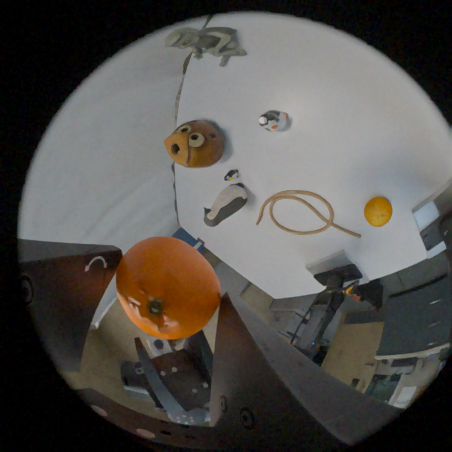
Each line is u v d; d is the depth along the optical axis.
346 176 0.241
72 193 0.153
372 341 1.185
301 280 0.629
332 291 0.376
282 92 0.172
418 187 0.132
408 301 0.851
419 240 0.187
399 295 1.082
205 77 0.182
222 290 1.520
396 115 0.076
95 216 0.285
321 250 0.435
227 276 1.587
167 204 0.687
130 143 0.254
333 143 0.208
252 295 1.734
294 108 0.192
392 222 0.228
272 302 1.723
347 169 0.229
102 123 0.124
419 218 0.156
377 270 0.341
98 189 0.251
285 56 0.093
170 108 0.275
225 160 0.380
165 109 0.264
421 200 0.140
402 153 0.122
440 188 0.078
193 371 0.110
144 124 0.247
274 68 0.128
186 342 0.120
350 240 0.343
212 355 0.102
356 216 0.288
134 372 0.098
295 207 0.379
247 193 0.435
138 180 0.394
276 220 0.454
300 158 0.273
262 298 1.760
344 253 0.369
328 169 0.255
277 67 0.124
